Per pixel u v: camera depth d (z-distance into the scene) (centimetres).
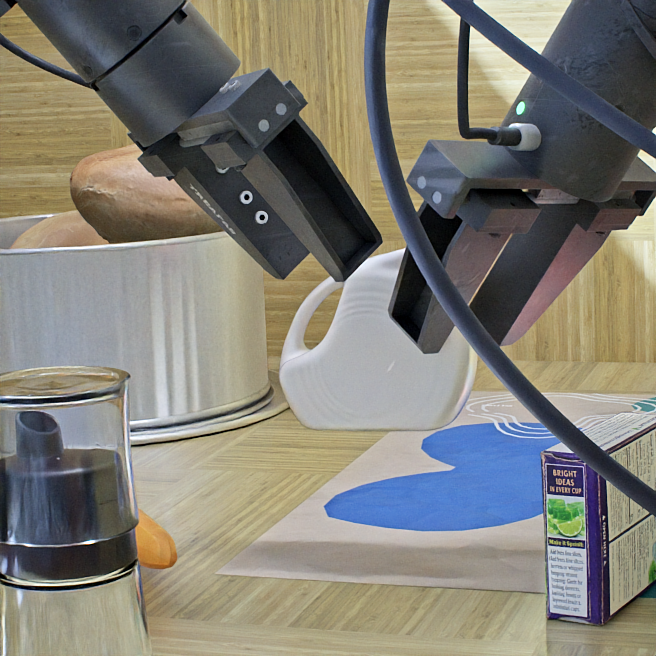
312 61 130.9
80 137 138.0
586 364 126.9
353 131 130.8
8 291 106.8
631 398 114.0
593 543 69.3
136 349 107.7
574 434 34.8
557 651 67.2
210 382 111.0
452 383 76.3
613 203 75.8
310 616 72.9
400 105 129.3
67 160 138.7
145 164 80.6
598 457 34.9
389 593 75.6
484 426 107.7
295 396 78.1
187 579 78.8
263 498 92.7
